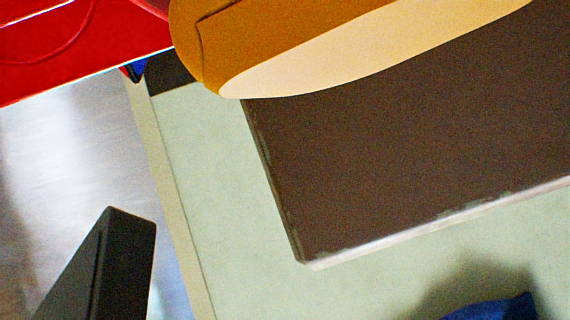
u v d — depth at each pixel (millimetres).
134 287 129
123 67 520
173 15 217
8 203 5547
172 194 4054
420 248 3945
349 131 1085
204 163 4059
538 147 1048
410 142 1073
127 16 398
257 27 208
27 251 6767
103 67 399
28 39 401
